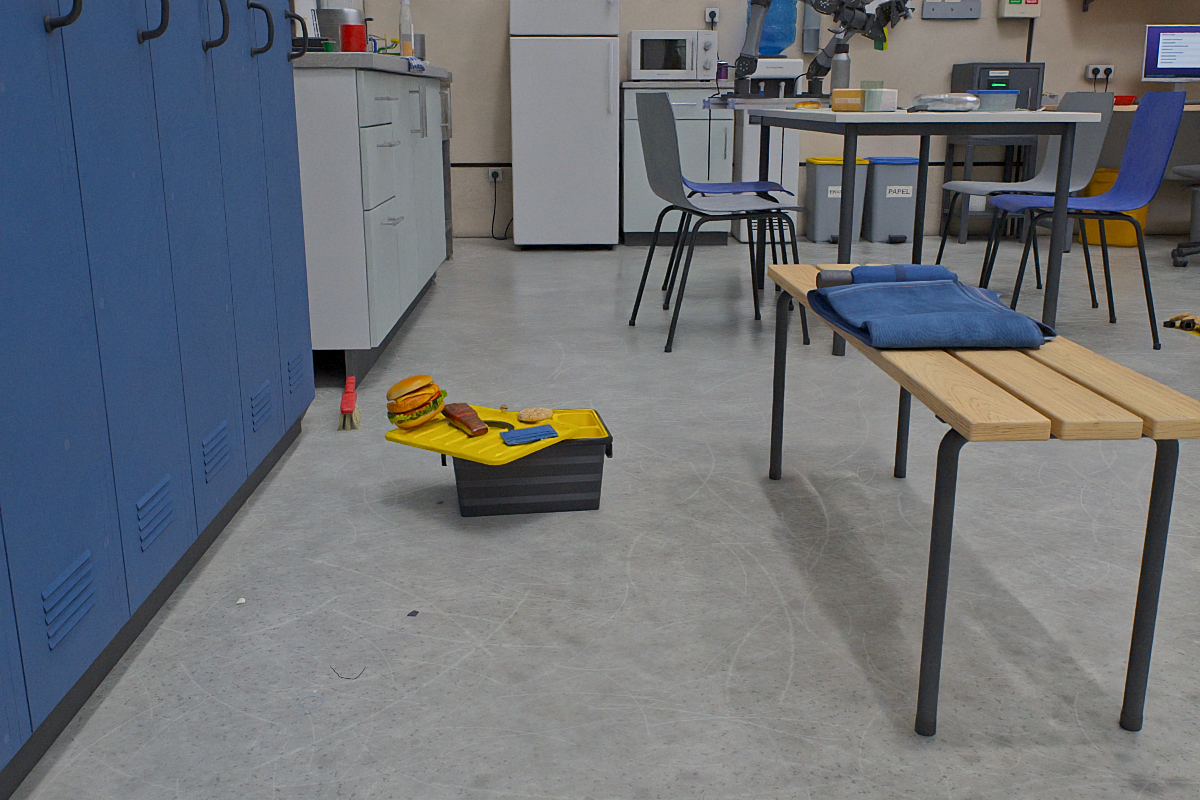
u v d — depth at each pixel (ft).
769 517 7.213
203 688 5.138
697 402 9.917
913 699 5.038
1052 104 20.577
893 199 20.316
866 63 20.793
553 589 6.164
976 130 11.195
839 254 11.438
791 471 8.094
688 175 19.787
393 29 20.447
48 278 4.417
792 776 4.469
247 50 7.176
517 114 18.848
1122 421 4.116
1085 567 6.444
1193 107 18.563
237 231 6.932
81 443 4.704
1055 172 14.825
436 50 20.558
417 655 5.439
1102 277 16.689
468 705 4.993
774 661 5.378
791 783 4.424
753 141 19.952
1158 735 4.753
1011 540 6.836
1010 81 19.764
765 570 6.408
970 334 5.185
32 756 4.519
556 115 18.867
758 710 4.949
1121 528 7.023
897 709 4.956
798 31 20.620
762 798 4.330
